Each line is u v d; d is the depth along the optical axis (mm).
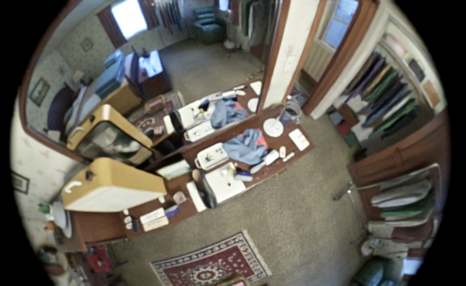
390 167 807
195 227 1427
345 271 994
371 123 1364
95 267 586
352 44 635
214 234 1398
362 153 1691
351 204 1415
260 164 835
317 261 1172
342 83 1111
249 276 1175
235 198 1548
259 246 1331
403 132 761
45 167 205
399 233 374
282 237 1355
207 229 1419
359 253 1039
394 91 709
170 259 1250
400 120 715
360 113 1521
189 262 1250
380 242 867
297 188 1562
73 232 295
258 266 1226
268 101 971
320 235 1314
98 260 723
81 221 386
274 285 1099
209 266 1237
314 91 1525
